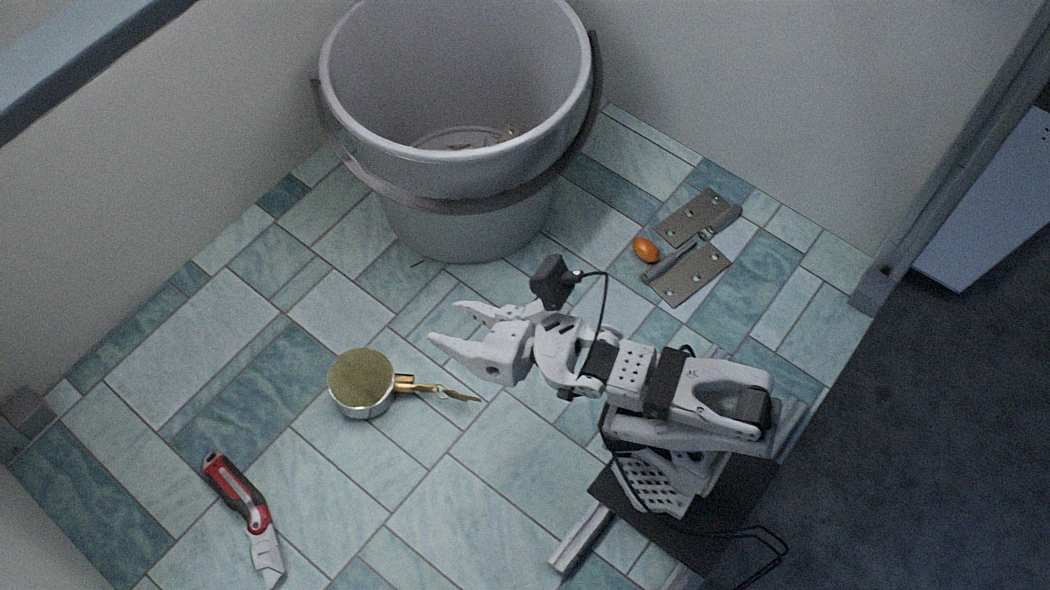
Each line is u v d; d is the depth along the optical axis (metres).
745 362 0.923
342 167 1.052
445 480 0.851
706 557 0.789
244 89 0.894
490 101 1.037
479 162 0.778
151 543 0.811
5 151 0.685
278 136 0.988
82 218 0.803
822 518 1.685
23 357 0.835
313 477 0.850
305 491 0.842
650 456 0.786
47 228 0.772
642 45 0.992
